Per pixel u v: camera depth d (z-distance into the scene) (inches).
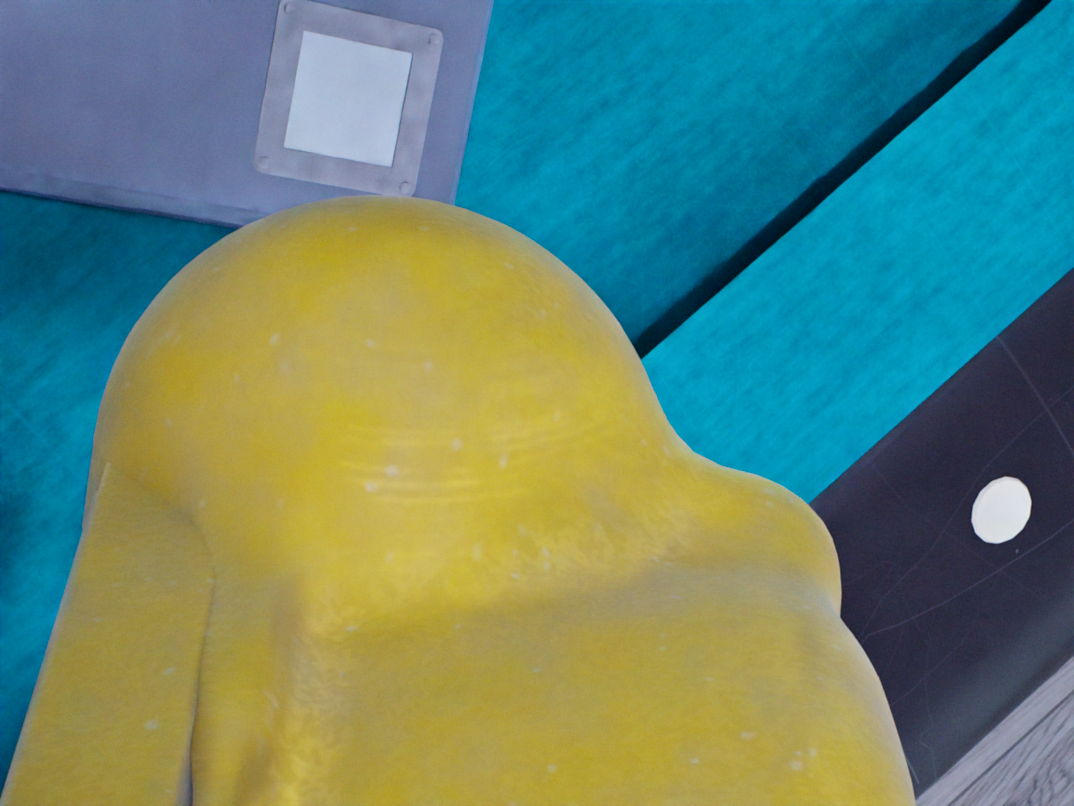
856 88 16.57
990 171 15.49
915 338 15.73
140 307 14.80
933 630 16.80
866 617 16.48
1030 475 16.67
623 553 3.60
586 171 15.86
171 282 3.67
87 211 14.41
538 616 3.39
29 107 9.09
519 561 3.47
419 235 3.57
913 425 16.02
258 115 9.52
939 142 15.27
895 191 15.25
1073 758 60.16
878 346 15.62
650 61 15.76
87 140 9.24
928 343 15.80
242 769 2.97
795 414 15.52
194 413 3.49
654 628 3.38
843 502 16.00
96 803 2.81
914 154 15.22
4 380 14.58
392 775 3.06
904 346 15.72
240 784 2.96
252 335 3.48
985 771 58.92
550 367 3.56
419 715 3.15
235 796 2.93
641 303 16.44
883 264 15.39
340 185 9.78
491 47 15.21
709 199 16.37
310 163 9.68
